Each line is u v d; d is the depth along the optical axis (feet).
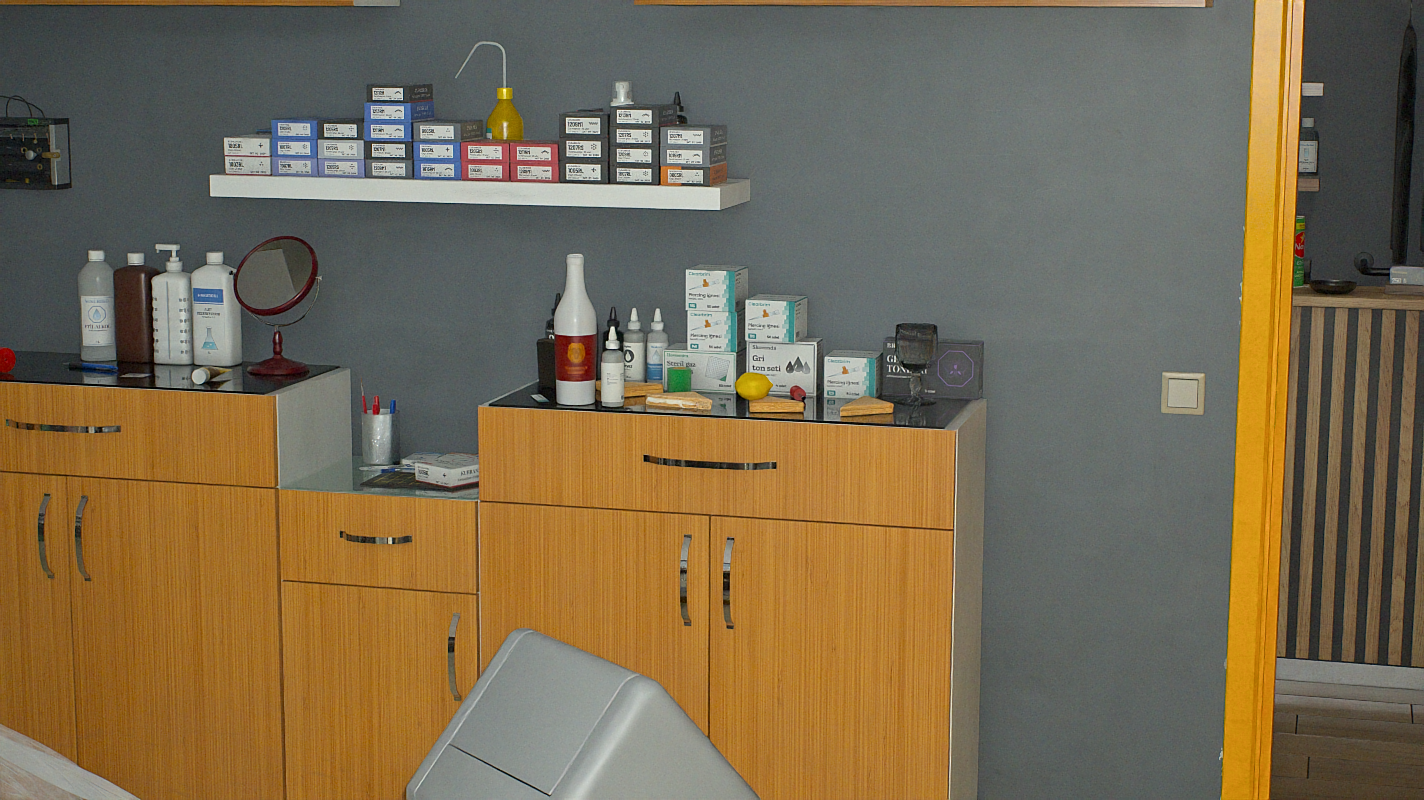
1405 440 19.175
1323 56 24.876
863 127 15.110
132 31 16.338
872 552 14.191
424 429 16.236
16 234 16.822
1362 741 18.197
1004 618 15.376
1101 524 15.112
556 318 14.598
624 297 15.709
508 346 15.979
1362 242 25.071
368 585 15.099
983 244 15.027
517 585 14.829
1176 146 14.617
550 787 9.859
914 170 15.067
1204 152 14.579
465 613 14.952
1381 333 19.093
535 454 14.659
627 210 15.608
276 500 15.197
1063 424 15.075
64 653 15.765
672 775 10.013
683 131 14.689
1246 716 15.010
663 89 15.414
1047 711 15.399
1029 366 15.073
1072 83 14.722
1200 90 14.527
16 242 16.832
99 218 16.631
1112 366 14.935
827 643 14.355
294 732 15.405
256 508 15.223
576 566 14.705
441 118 15.847
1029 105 14.813
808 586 14.330
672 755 9.999
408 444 16.285
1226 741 15.069
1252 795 15.099
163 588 15.492
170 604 15.497
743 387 14.426
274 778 15.498
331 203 16.152
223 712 15.520
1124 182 14.735
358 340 16.260
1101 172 14.762
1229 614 14.940
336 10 15.921
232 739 15.535
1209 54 14.479
